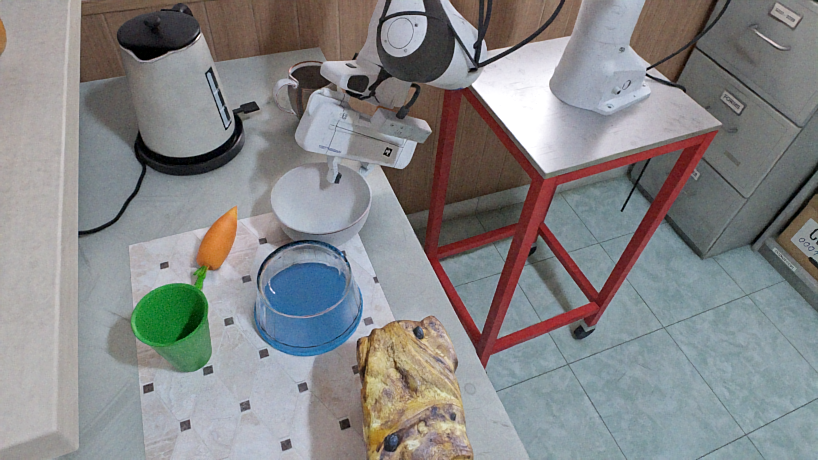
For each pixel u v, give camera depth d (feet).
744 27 5.353
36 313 0.670
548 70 3.872
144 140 2.879
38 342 0.645
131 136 3.109
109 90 3.377
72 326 0.710
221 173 2.965
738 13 5.376
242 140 3.096
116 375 2.164
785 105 5.157
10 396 0.600
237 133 3.114
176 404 2.103
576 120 3.501
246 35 4.025
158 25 2.496
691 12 5.705
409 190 6.091
